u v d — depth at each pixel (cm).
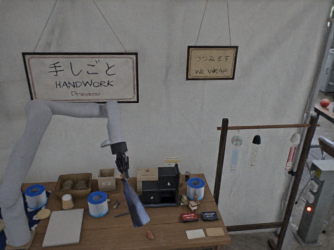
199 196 170.2
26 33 154.4
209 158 207.3
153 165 202.7
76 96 166.1
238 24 167.7
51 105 119.9
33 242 139.4
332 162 211.8
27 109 112.6
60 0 152.8
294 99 192.6
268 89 190.3
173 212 160.9
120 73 163.6
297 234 244.1
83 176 181.1
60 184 176.0
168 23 162.0
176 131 193.0
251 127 169.5
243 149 208.2
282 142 207.7
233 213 233.5
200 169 210.5
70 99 166.5
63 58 155.8
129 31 162.9
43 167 194.2
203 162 208.2
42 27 155.2
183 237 144.5
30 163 120.6
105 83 165.0
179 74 176.4
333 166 206.8
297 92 190.0
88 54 156.2
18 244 135.0
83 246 137.9
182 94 182.5
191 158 205.1
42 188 162.2
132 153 197.0
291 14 171.9
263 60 180.1
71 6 151.2
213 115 192.9
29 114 110.3
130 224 151.8
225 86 186.6
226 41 172.5
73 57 156.3
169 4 157.1
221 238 144.5
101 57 158.2
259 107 195.5
